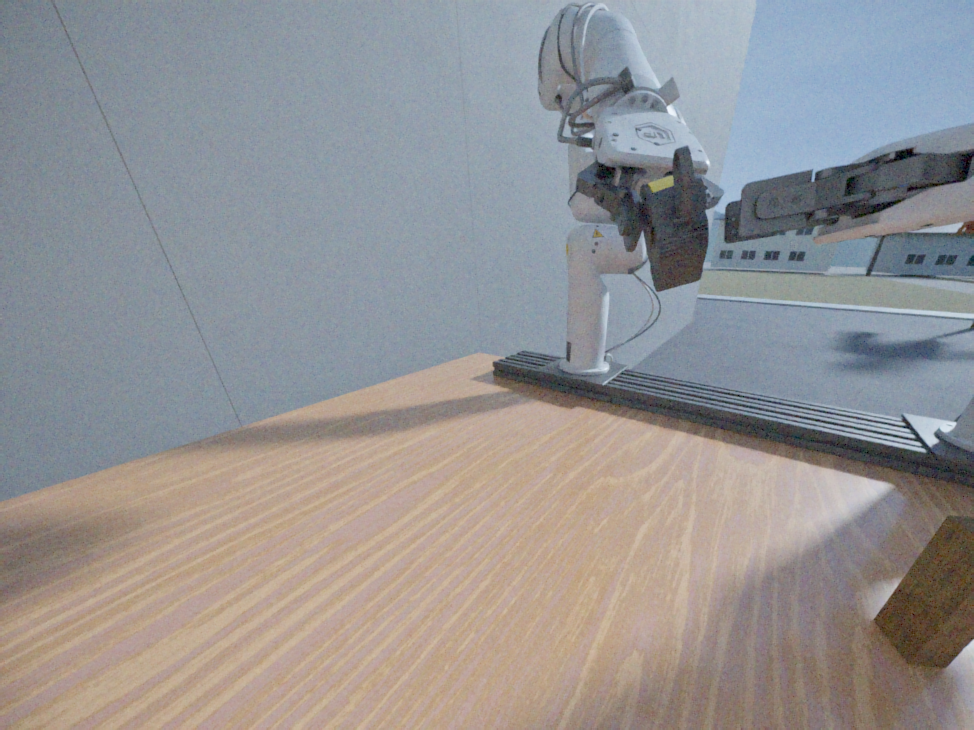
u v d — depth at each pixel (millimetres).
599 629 308
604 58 387
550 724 245
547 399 789
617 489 493
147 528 403
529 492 482
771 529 428
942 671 284
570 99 333
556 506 456
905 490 509
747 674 278
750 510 459
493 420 684
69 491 458
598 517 439
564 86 633
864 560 387
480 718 247
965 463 502
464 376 919
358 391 804
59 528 399
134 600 322
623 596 339
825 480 526
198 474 499
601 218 732
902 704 262
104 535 392
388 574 354
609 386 764
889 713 256
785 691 268
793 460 577
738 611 327
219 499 452
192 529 403
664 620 317
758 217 229
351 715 247
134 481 481
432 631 303
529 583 349
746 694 265
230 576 348
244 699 254
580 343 791
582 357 804
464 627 307
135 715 244
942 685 274
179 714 245
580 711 253
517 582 350
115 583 337
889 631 306
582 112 378
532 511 446
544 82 609
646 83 342
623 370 860
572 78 559
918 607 282
